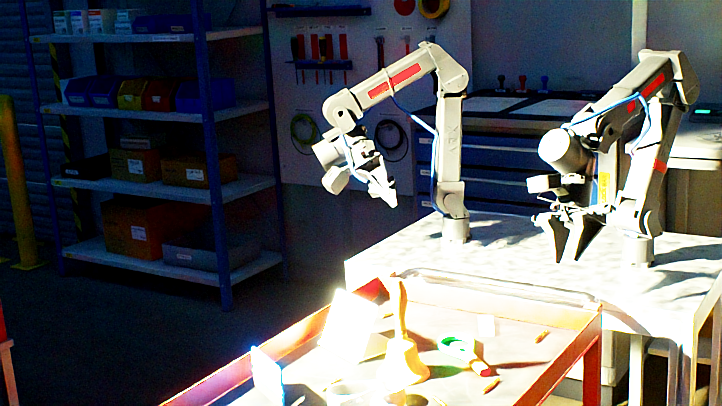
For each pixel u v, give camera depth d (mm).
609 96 1602
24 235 4596
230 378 1339
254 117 4112
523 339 1459
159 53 4349
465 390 1296
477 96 3215
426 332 1509
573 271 1714
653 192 1684
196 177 3923
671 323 1501
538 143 2695
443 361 1395
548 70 3263
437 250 1889
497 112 2846
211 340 3569
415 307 1623
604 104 1585
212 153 3675
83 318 3887
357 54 3650
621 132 1580
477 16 3366
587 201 1523
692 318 1479
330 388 1271
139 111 3898
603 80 3159
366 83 1812
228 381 1335
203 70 3583
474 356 1374
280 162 4028
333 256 4059
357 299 1442
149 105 3881
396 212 3802
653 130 1688
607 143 1547
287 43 3836
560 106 2877
